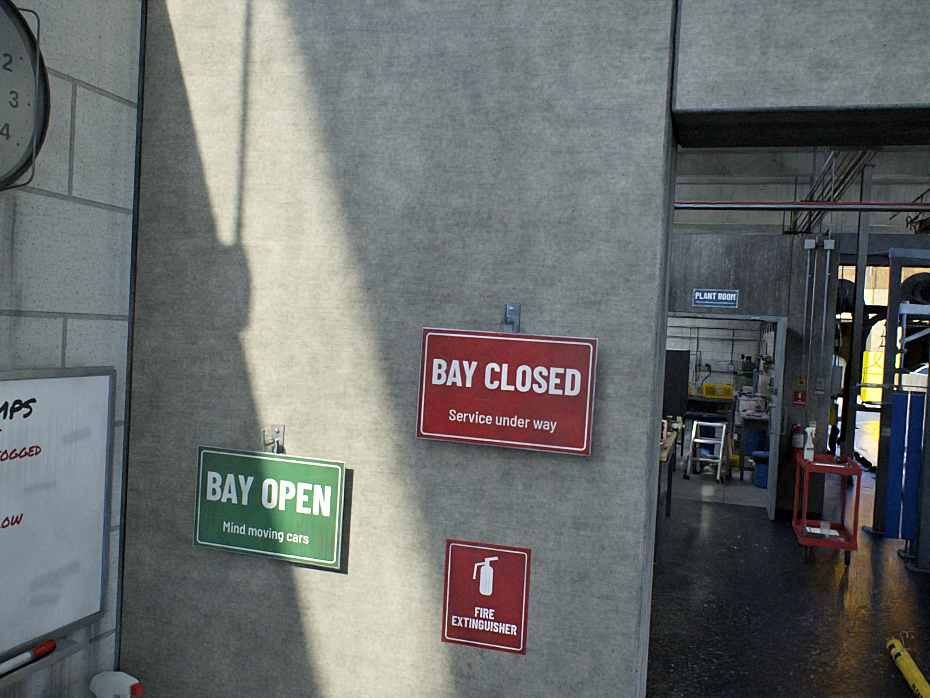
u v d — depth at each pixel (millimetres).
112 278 1574
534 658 1407
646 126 1345
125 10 1565
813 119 1321
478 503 1432
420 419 1433
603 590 1373
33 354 1403
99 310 1546
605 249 1366
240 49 1554
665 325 1523
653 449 1413
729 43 1307
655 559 6903
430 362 1426
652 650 4982
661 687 4458
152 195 1613
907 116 1277
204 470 1556
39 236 1401
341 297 1501
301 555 1501
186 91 1589
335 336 1506
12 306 1356
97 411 1539
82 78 1472
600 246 1368
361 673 1498
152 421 1619
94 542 1551
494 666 1427
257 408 1553
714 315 9712
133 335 1635
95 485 1545
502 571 1419
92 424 1529
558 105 1385
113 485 1610
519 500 1412
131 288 1633
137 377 1627
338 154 1500
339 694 1511
